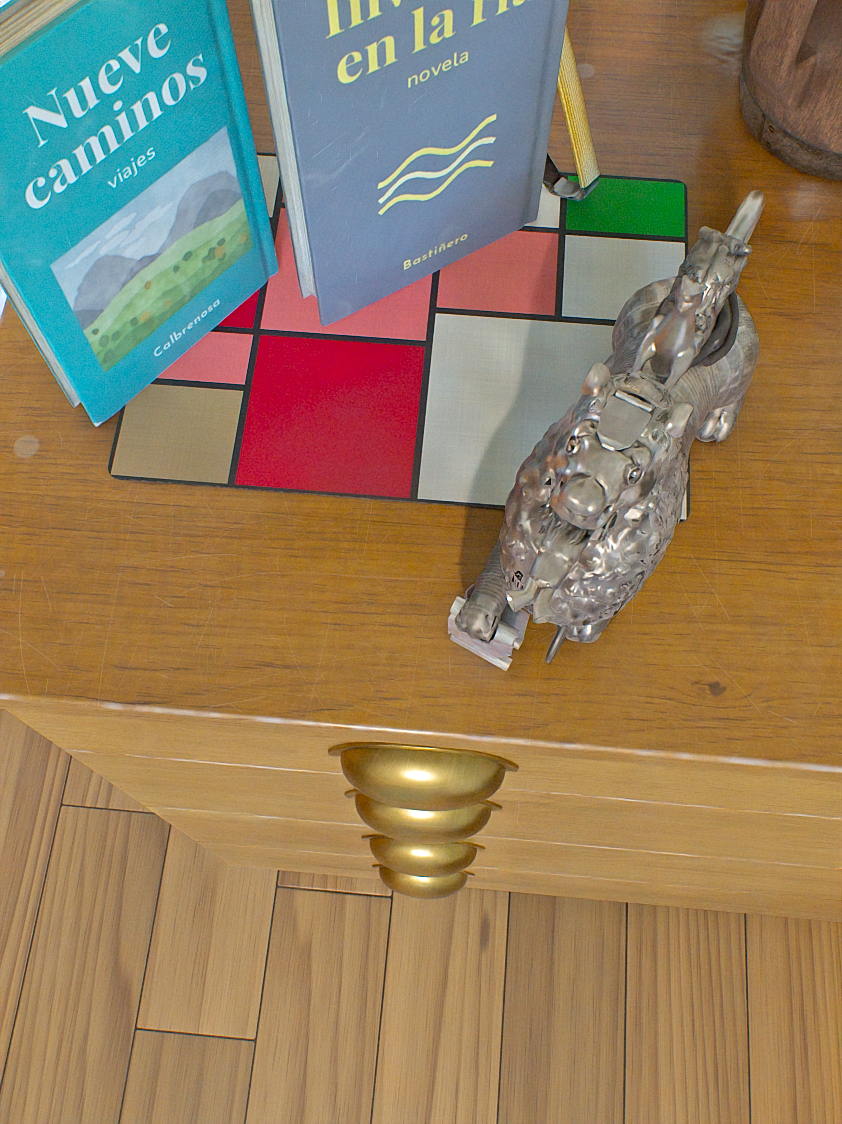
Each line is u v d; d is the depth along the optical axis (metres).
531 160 0.528
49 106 0.379
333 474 0.519
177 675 0.483
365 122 0.443
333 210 0.478
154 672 0.483
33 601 0.497
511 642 0.436
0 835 1.359
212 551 0.506
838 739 0.469
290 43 0.388
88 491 0.518
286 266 0.566
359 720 0.474
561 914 1.317
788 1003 1.277
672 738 0.470
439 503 0.513
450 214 0.528
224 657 0.486
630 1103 1.238
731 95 0.611
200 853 1.348
